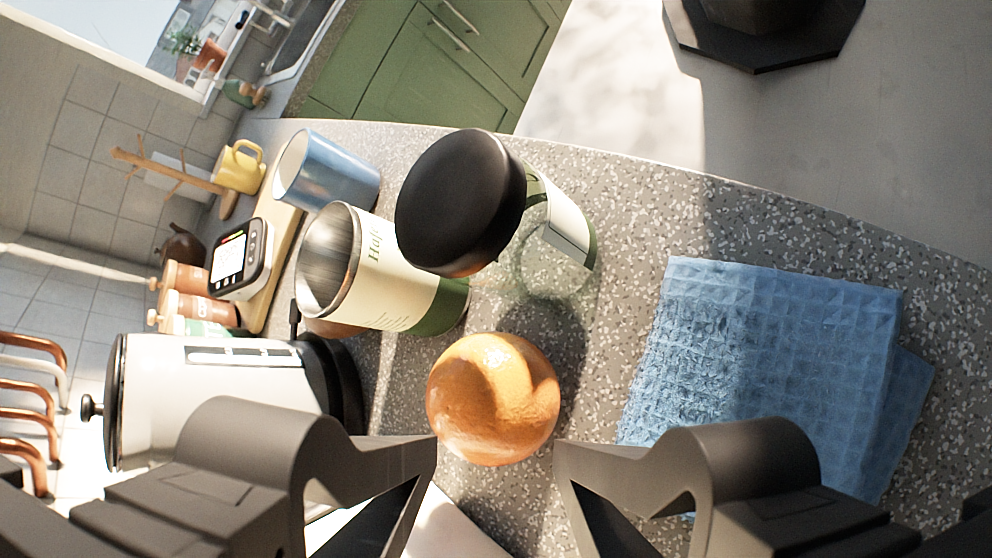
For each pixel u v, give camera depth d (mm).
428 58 1007
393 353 330
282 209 528
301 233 502
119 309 712
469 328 287
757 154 266
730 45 284
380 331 347
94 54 748
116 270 863
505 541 227
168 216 1042
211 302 563
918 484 105
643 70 345
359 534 69
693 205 209
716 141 289
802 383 141
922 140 181
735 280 168
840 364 131
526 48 1259
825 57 234
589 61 387
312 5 1018
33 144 624
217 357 265
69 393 404
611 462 69
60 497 260
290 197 336
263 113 866
